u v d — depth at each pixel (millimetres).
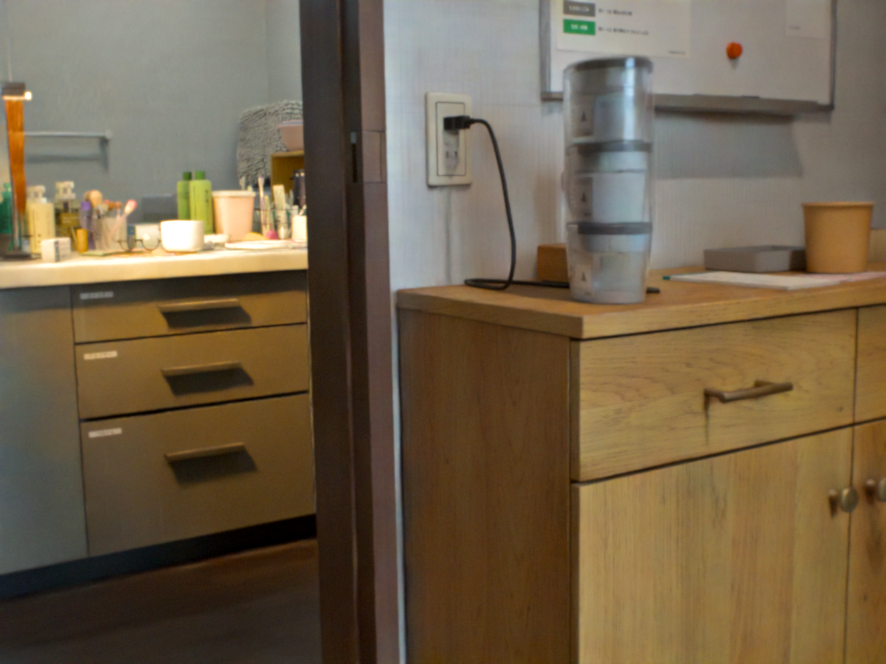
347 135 1289
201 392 2601
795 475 1263
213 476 2640
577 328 1052
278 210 3088
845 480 1318
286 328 2707
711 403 1171
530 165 1458
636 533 1129
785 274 1462
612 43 1499
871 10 1822
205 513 2639
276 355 2699
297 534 2841
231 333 2627
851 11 1793
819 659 1328
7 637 2220
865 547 1355
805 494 1277
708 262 1551
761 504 1235
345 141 1294
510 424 1171
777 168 1731
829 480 1300
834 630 1338
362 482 1336
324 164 1336
